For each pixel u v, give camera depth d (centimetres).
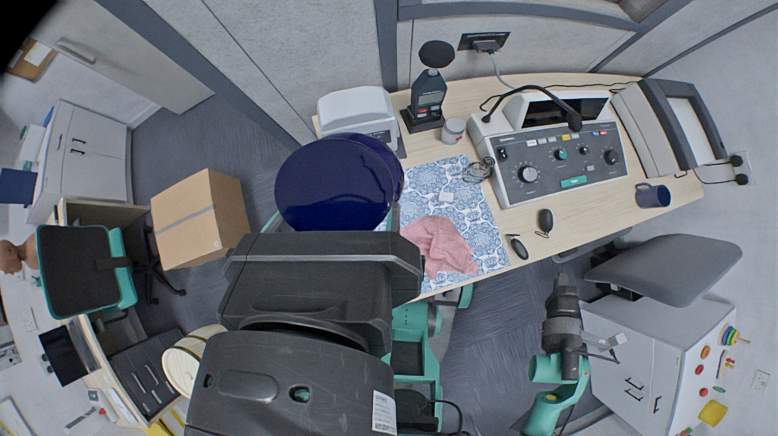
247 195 125.4
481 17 34.4
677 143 49.2
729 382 70.4
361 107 36.9
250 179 124.6
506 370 150.3
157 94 78.5
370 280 12.2
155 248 120.5
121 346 97.2
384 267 13.3
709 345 67.4
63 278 37.1
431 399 60.1
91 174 69.3
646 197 62.8
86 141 58.9
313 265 12.6
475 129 56.3
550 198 65.5
